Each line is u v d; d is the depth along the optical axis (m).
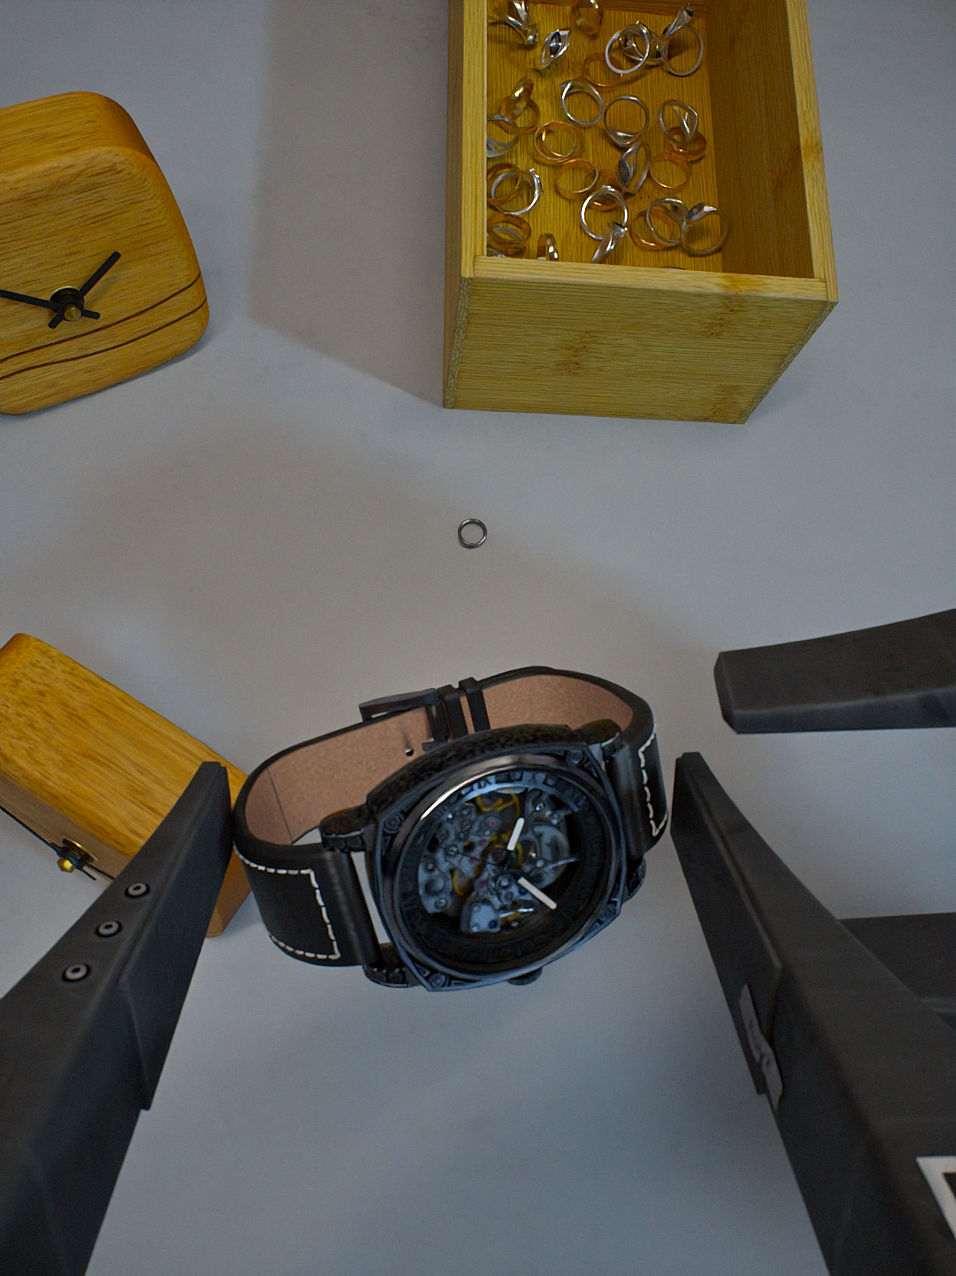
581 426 0.409
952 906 0.372
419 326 0.414
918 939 0.174
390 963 0.167
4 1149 0.099
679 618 0.391
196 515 0.382
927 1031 0.113
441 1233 0.326
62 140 0.311
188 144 0.425
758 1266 0.333
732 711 0.142
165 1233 0.318
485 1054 0.342
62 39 0.433
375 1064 0.337
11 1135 0.100
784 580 0.400
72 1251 0.108
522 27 0.430
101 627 0.367
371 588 0.381
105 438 0.386
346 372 0.405
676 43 0.455
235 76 0.437
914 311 0.441
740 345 0.357
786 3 0.362
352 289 0.415
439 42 0.453
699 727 0.380
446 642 0.379
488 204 0.421
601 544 0.396
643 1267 0.329
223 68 0.438
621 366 0.372
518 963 0.169
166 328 0.378
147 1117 0.326
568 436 0.407
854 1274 0.103
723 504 0.406
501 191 0.423
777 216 0.365
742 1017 0.140
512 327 0.346
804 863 0.370
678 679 0.384
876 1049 0.110
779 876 0.143
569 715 0.213
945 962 0.169
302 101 0.437
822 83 0.470
